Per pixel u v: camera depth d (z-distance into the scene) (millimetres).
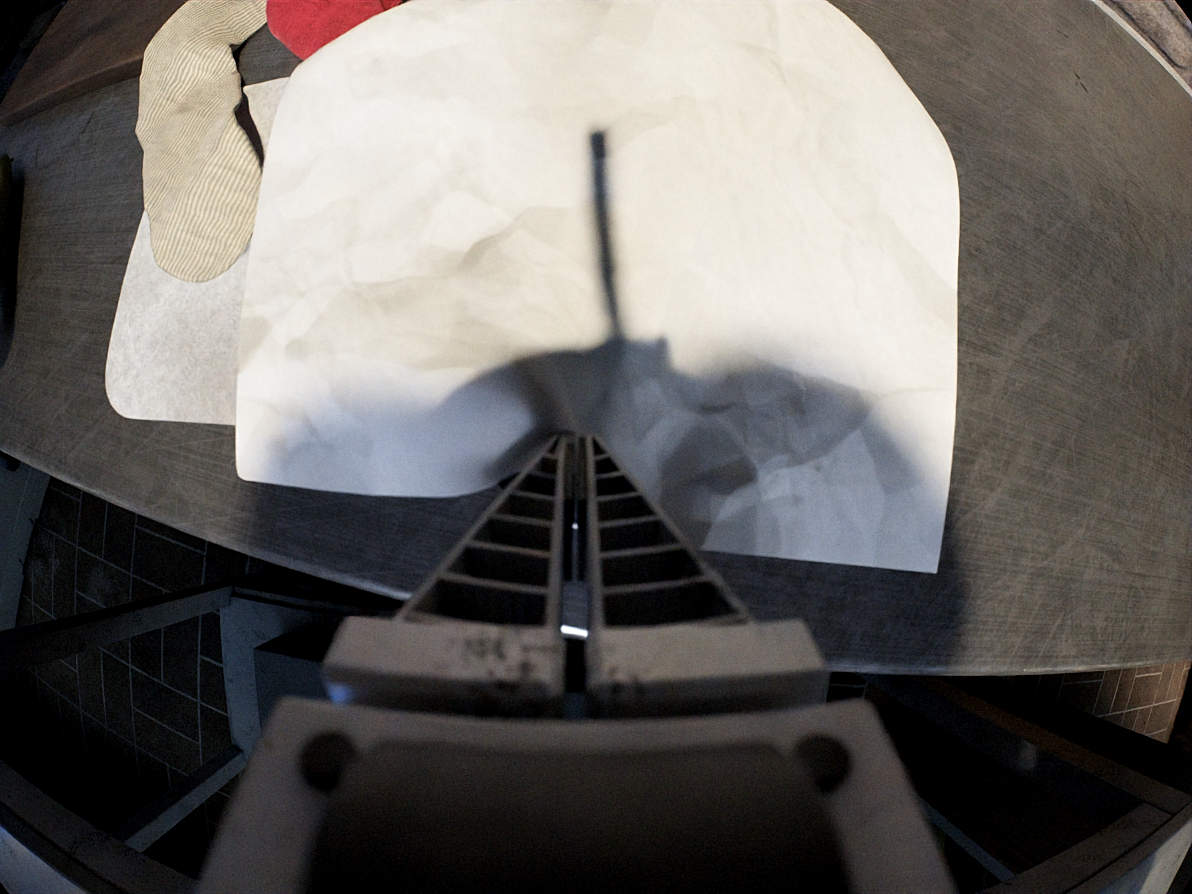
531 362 138
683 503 156
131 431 159
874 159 160
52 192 165
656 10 133
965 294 176
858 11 187
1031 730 357
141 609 561
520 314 141
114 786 936
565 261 148
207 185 154
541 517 104
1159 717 1075
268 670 700
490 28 138
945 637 165
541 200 148
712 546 155
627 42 135
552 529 93
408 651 58
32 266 161
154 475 158
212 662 996
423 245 146
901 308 171
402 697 55
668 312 155
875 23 187
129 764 950
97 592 988
